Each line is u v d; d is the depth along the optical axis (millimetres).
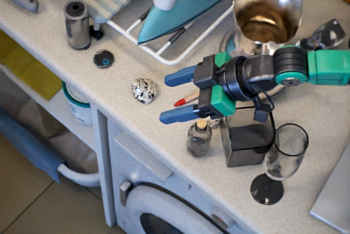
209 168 1240
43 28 1346
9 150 2202
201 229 1435
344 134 1280
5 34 1796
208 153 1252
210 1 1268
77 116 1670
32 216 2114
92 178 1911
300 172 1245
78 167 2185
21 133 1949
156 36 1250
